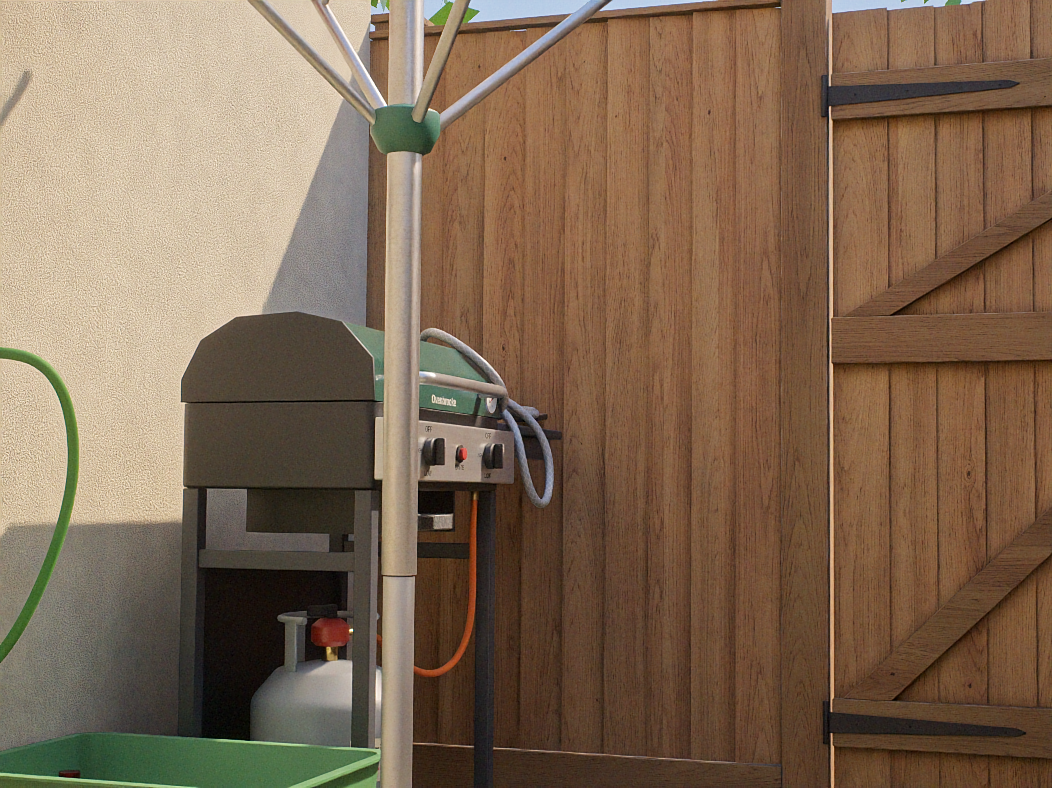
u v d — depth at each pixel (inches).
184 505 103.03
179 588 115.83
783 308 135.57
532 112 143.90
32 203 99.65
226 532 122.47
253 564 101.43
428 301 146.15
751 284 136.76
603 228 141.47
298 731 102.21
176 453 115.64
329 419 99.96
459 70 146.47
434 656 143.95
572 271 141.78
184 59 117.31
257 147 127.93
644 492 138.81
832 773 134.37
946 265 131.63
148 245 112.37
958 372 131.75
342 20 143.54
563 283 142.34
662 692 136.96
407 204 79.71
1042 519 128.03
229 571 107.73
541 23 143.73
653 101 140.36
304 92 136.08
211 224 120.81
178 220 116.26
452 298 145.24
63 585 102.32
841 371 134.88
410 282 79.54
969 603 129.40
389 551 78.71
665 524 137.81
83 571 104.44
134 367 110.49
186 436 103.14
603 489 140.00
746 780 134.09
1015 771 128.41
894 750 131.58
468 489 114.85
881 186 134.58
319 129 138.79
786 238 135.86
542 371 142.22
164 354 114.23
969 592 129.45
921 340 131.81
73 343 103.65
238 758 98.66
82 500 104.42
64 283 102.78
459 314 145.02
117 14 108.95
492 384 114.05
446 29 75.68
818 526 133.51
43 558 100.33
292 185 133.74
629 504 139.00
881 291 134.05
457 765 142.22
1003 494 130.06
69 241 103.35
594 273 141.37
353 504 105.95
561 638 140.37
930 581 131.34
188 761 99.69
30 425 99.21
